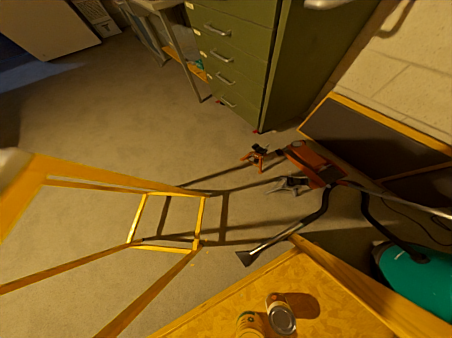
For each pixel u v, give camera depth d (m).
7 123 1.614
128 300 0.751
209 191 0.985
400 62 0.564
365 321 0.489
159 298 0.741
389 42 0.552
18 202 0.150
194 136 1.232
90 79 1.883
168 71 1.771
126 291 0.770
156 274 0.792
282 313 0.468
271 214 0.874
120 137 1.321
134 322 0.708
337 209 0.849
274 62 0.516
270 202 0.908
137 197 1.021
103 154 1.246
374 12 0.531
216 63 0.816
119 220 0.956
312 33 0.470
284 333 0.447
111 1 2.346
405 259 0.578
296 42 0.471
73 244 0.915
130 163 1.169
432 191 0.657
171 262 0.811
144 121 1.389
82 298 0.776
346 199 0.869
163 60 1.906
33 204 1.084
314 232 0.806
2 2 1.674
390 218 0.799
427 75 0.534
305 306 0.522
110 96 1.650
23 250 0.930
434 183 0.636
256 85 0.664
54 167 0.177
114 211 0.990
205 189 0.995
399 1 0.475
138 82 1.726
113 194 1.052
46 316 0.756
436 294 0.447
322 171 0.870
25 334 0.730
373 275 0.657
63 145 1.351
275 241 0.776
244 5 0.442
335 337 0.479
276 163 1.031
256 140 1.144
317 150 1.045
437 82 0.527
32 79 2.059
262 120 0.876
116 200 1.027
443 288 0.438
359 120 0.748
